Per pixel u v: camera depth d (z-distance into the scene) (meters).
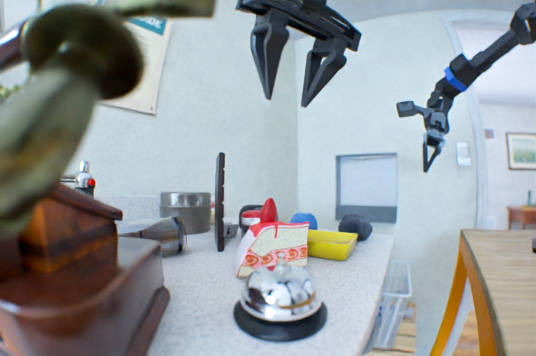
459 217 0.782
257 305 0.142
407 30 0.885
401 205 0.972
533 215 1.051
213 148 0.784
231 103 0.857
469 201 0.752
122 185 0.505
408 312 0.741
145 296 0.124
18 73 0.219
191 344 0.118
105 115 0.452
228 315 0.162
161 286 0.164
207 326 0.143
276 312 0.135
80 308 0.058
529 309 0.065
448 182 0.824
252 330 0.134
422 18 0.812
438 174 0.856
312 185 1.281
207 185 0.761
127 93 0.080
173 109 0.634
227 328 0.143
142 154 0.554
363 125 1.094
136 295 0.109
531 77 0.786
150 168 0.577
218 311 0.167
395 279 0.964
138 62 0.064
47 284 0.062
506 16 0.429
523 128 1.331
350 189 1.251
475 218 0.727
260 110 1.023
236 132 0.886
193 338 0.125
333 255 0.303
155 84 0.564
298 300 0.139
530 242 0.190
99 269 0.098
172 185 0.642
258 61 0.197
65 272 0.081
